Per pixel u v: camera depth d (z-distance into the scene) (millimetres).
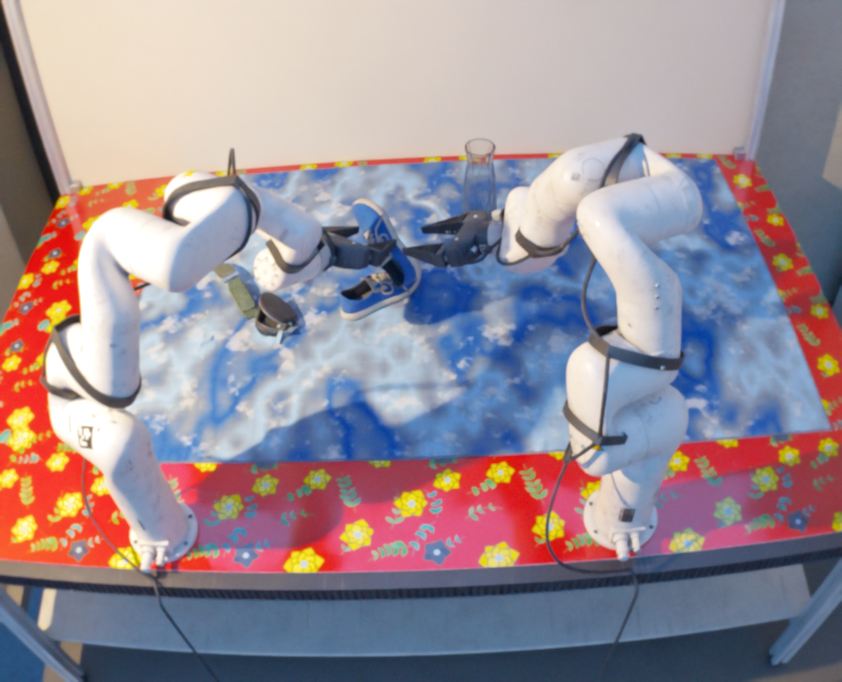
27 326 1703
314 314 1683
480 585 1264
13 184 2422
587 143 2031
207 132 1973
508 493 1376
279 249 1345
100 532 1261
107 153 1997
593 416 1036
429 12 1757
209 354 1618
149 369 1596
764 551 1267
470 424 1474
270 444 1462
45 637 1676
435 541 1318
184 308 1712
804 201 2385
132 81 1844
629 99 1931
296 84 1887
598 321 1639
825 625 1892
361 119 1969
